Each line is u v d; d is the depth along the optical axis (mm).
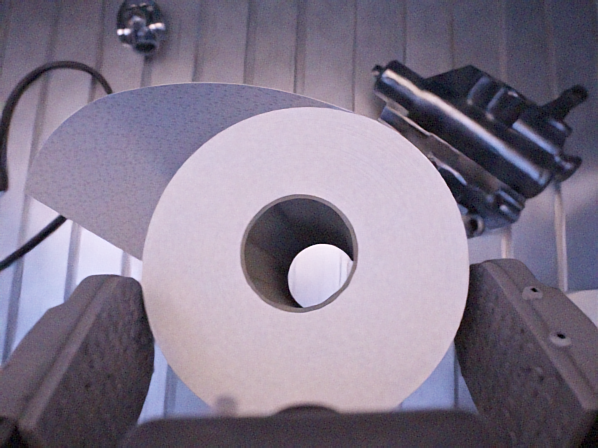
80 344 81
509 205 380
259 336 105
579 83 449
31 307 413
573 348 73
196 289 110
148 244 115
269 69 450
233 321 107
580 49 455
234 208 114
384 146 111
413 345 98
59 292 416
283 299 138
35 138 443
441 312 99
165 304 111
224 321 107
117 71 449
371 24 458
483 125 378
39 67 442
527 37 457
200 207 115
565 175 401
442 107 382
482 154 383
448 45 468
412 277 102
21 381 72
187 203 116
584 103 446
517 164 375
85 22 458
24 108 443
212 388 104
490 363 97
